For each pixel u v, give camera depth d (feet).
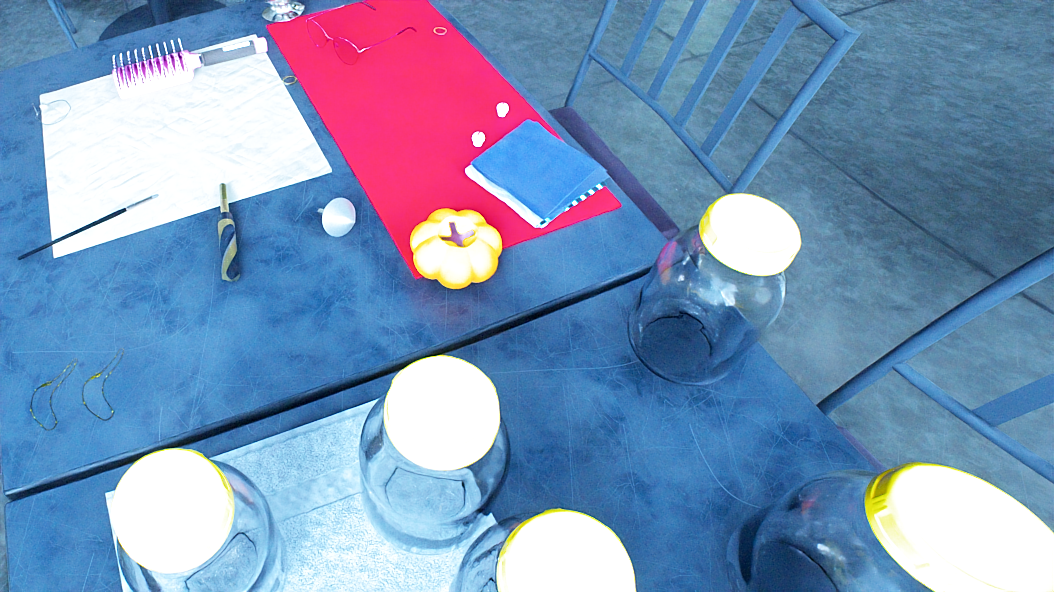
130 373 2.147
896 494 1.103
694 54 6.961
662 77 3.573
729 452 1.769
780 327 4.638
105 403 2.081
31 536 1.809
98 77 3.315
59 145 2.972
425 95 2.941
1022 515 1.071
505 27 7.568
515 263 2.295
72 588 1.706
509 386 1.989
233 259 2.428
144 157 2.852
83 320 2.307
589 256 2.282
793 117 2.776
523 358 2.047
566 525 1.128
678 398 1.896
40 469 1.946
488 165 2.548
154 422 2.023
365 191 2.581
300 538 1.740
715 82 6.606
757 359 1.948
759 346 1.976
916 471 1.125
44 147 2.975
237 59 3.285
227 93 3.101
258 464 1.892
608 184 2.501
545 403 1.938
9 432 2.037
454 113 2.841
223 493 1.234
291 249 2.433
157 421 2.024
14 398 2.119
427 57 3.137
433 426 1.284
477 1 8.007
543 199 2.427
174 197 2.669
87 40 8.251
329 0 3.601
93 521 1.827
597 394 1.937
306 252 2.417
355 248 2.408
